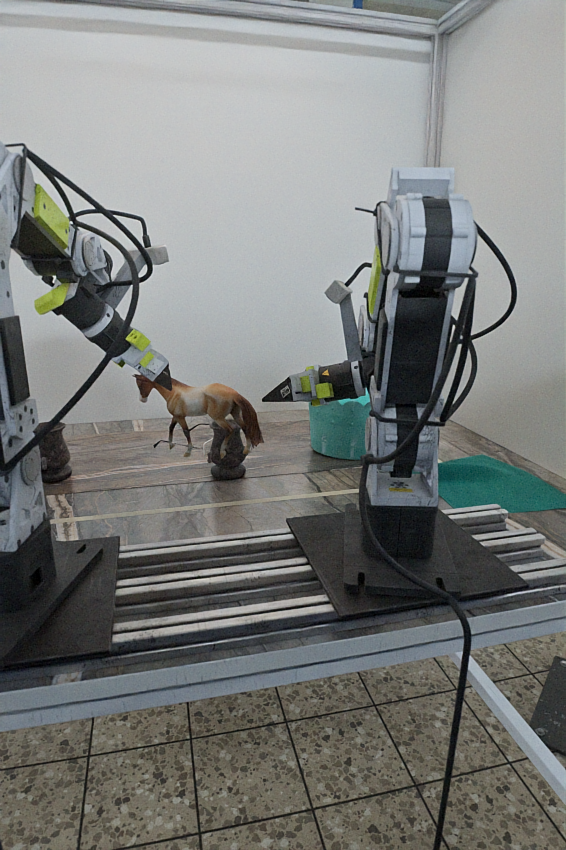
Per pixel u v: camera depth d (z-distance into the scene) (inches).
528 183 40.44
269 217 51.12
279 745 52.10
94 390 51.91
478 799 46.41
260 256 51.99
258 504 34.80
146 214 48.48
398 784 47.96
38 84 43.55
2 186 19.03
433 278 19.59
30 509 21.50
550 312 39.30
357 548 25.80
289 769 49.51
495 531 31.26
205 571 24.96
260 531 28.76
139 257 32.41
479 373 48.58
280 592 25.11
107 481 38.27
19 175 20.05
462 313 18.44
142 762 50.09
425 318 21.69
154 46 44.74
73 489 36.87
